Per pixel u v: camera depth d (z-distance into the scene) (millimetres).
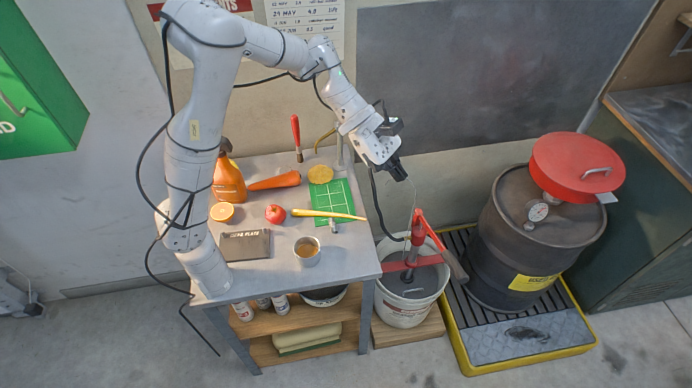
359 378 1645
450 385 1624
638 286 1507
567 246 1234
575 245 1236
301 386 1628
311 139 1352
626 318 1799
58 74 998
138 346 1740
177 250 791
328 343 1589
